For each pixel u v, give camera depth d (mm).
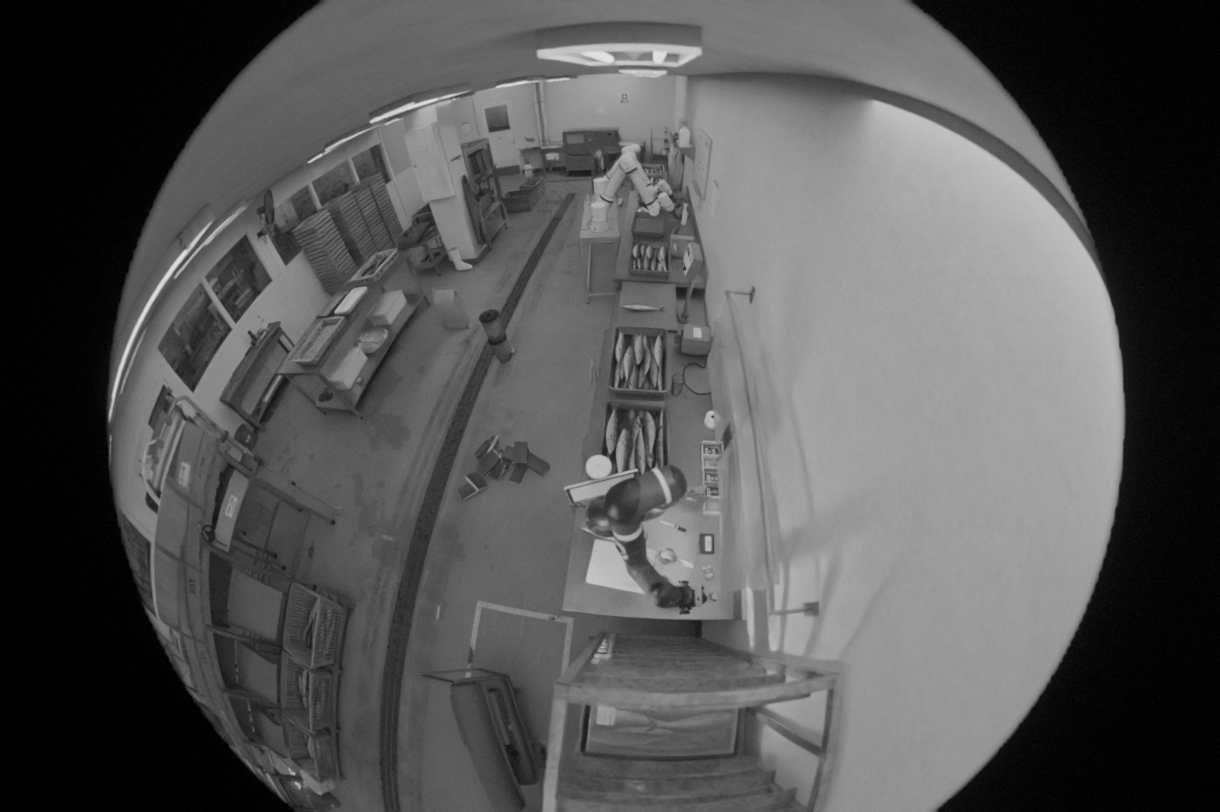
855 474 646
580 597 1341
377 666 1650
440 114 2575
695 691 495
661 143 6473
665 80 5045
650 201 2810
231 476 1324
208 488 992
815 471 838
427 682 1646
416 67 360
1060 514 115
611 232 3109
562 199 5884
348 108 477
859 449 640
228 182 256
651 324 2309
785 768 509
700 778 590
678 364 2091
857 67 249
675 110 5364
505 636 1897
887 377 549
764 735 708
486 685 1501
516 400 3009
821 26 135
